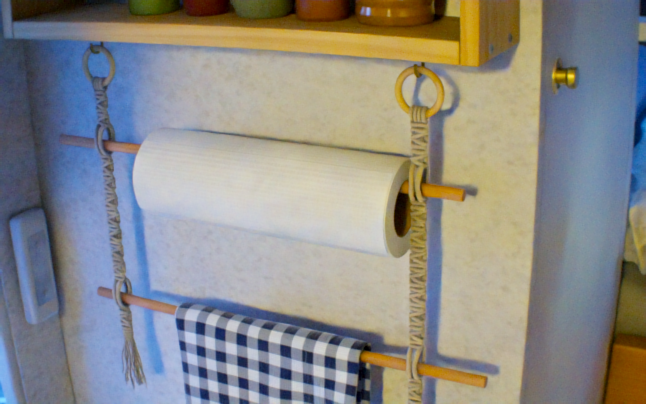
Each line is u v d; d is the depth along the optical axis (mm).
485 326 741
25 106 906
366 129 735
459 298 745
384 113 723
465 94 684
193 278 879
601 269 1056
